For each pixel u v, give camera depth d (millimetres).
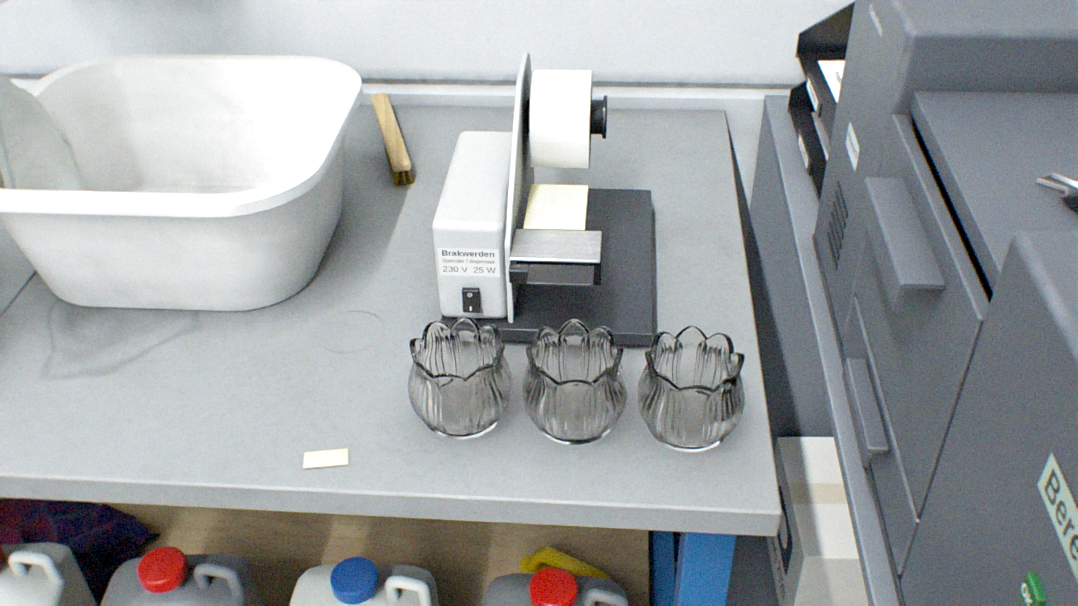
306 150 1169
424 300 1016
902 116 736
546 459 838
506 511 813
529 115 984
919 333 656
